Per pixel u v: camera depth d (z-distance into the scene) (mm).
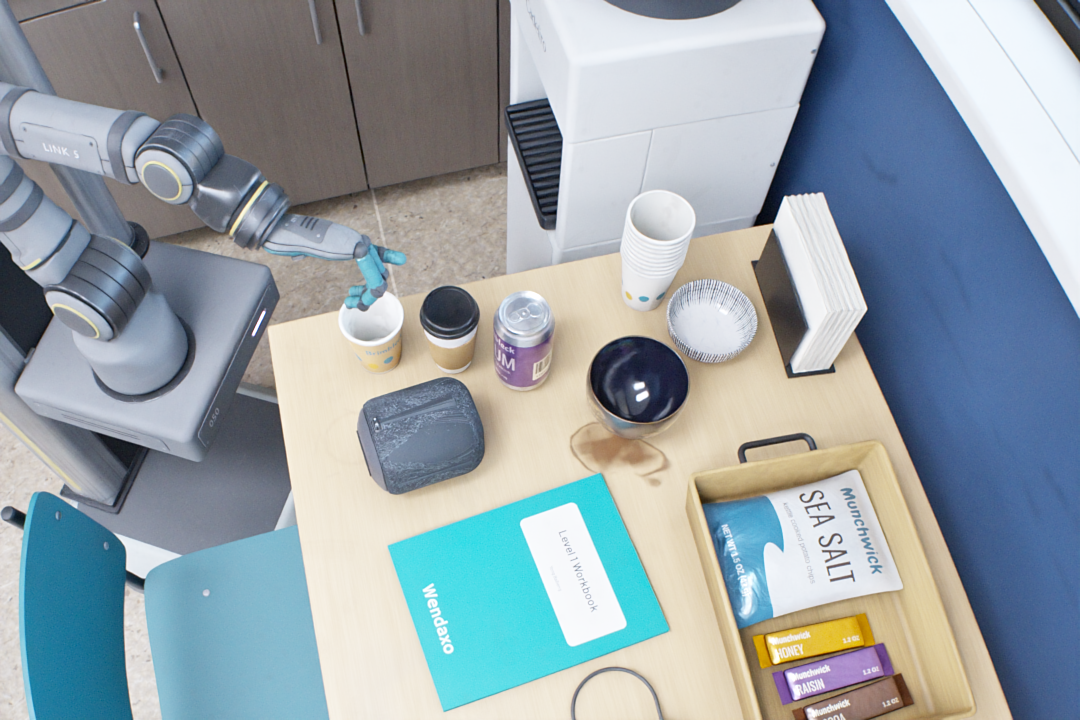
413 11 1560
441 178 2101
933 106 906
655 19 981
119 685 1105
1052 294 797
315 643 1249
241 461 1590
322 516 1004
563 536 964
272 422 1613
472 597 948
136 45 1502
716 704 896
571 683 916
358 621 957
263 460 1587
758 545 909
